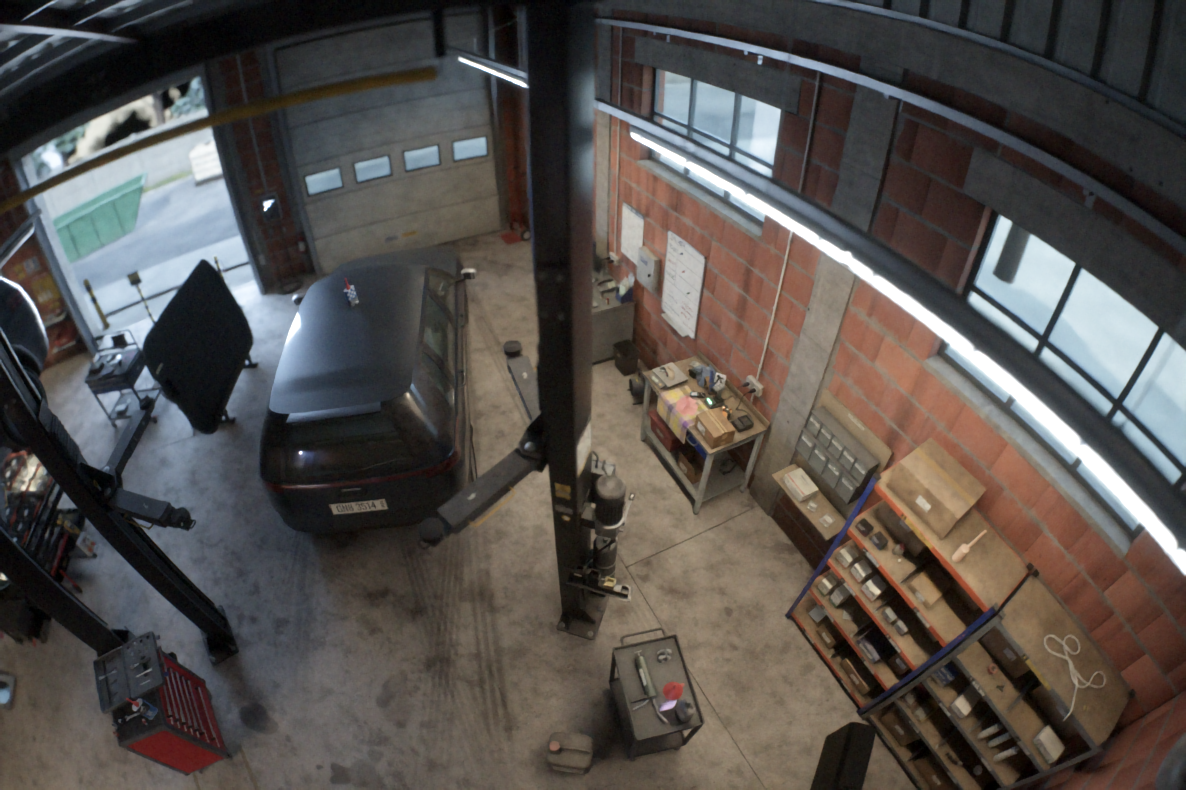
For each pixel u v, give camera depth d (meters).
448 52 6.799
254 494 4.623
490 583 4.100
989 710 2.207
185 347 4.863
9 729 1.999
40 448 1.818
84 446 4.874
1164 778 0.674
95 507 2.204
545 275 1.959
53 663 2.741
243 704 3.044
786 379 3.917
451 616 3.856
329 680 3.334
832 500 3.710
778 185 1.878
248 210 6.782
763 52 2.868
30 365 3.140
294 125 6.368
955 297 1.314
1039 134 1.630
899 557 2.774
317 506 3.674
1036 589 2.045
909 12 2.046
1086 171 1.477
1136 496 0.825
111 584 3.570
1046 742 1.662
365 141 7.006
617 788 2.873
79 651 2.942
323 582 3.984
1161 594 1.356
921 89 2.123
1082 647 1.726
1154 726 1.144
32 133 1.036
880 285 1.547
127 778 2.244
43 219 4.892
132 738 1.898
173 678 2.468
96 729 2.454
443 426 3.828
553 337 2.150
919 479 2.432
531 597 4.017
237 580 3.883
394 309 4.349
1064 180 1.596
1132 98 1.179
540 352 2.224
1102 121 1.304
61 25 2.373
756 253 3.824
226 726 2.869
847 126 2.666
